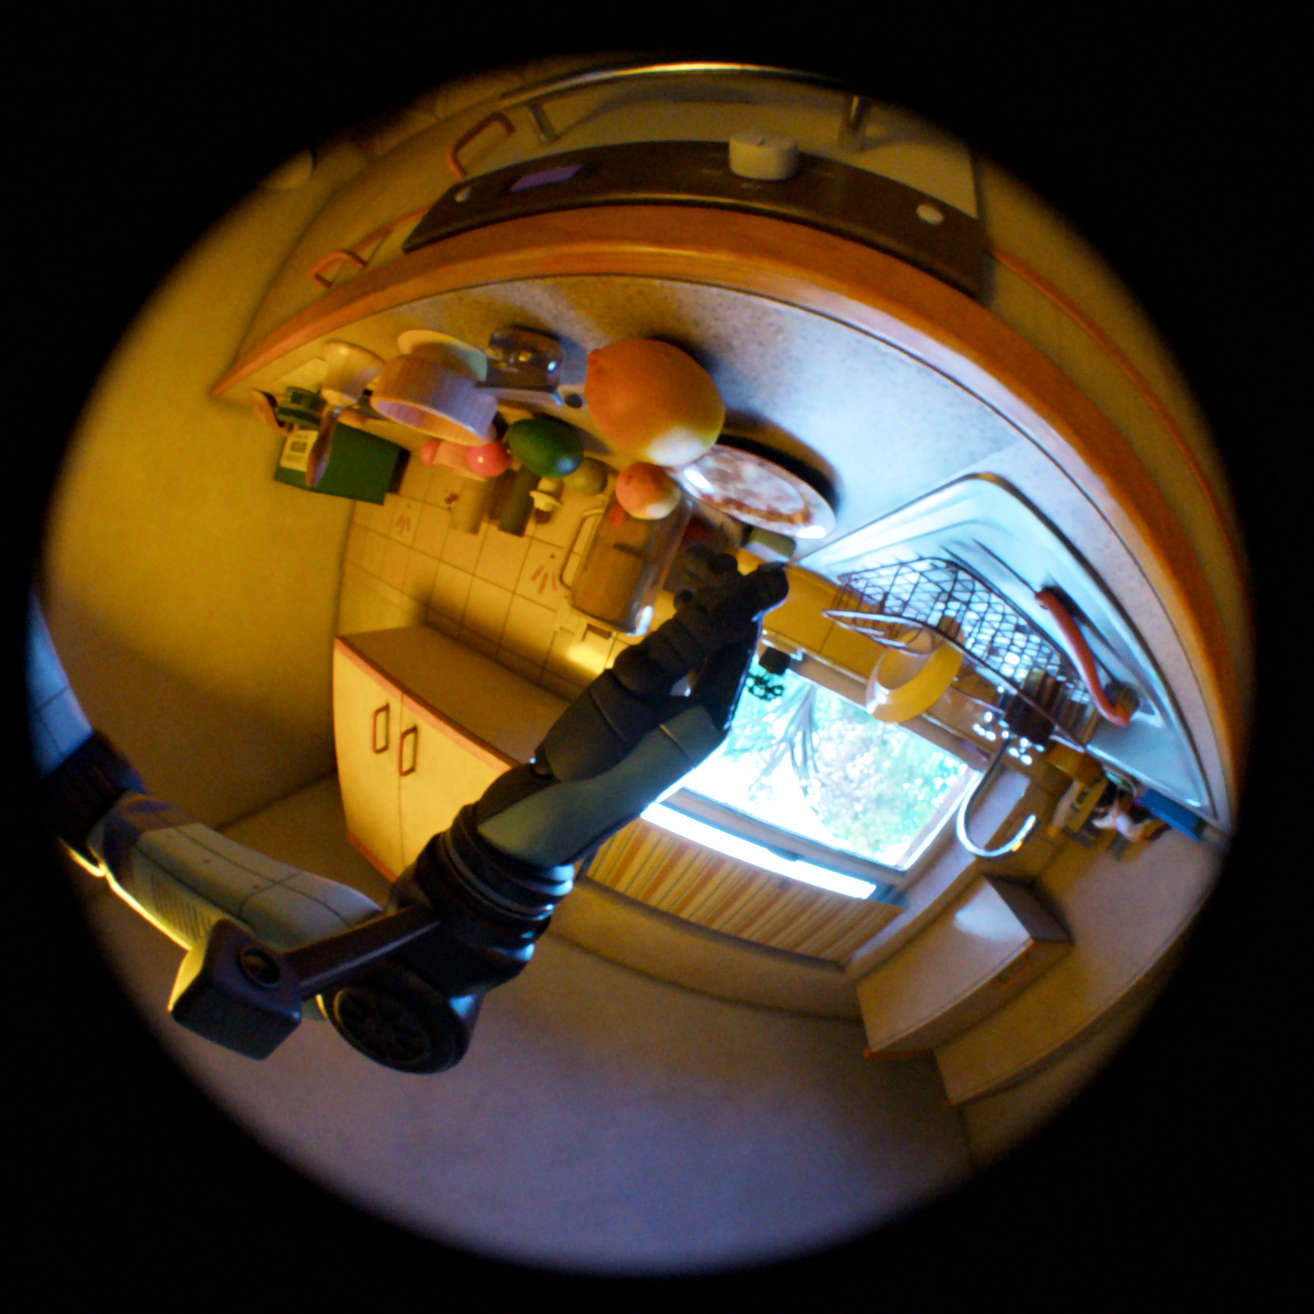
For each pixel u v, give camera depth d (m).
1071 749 0.419
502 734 0.569
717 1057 0.694
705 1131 0.406
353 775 0.661
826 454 0.186
